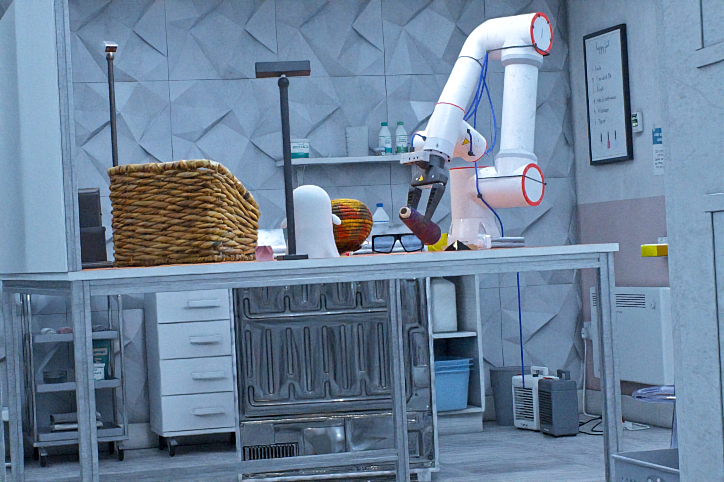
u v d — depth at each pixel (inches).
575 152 353.32
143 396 329.49
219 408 313.55
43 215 165.45
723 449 87.62
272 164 337.49
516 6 350.70
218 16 335.39
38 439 306.37
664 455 115.73
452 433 325.96
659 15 97.93
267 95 337.38
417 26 346.00
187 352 313.24
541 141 351.93
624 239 332.66
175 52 333.01
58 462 313.33
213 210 174.96
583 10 346.07
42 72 160.76
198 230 175.29
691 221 90.69
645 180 322.65
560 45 353.83
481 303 348.20
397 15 344.50
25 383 318.72
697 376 90.96
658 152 316.74
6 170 198.01
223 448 322.30
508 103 191.67
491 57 195.53
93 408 152.75
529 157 190.01
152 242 178.29
